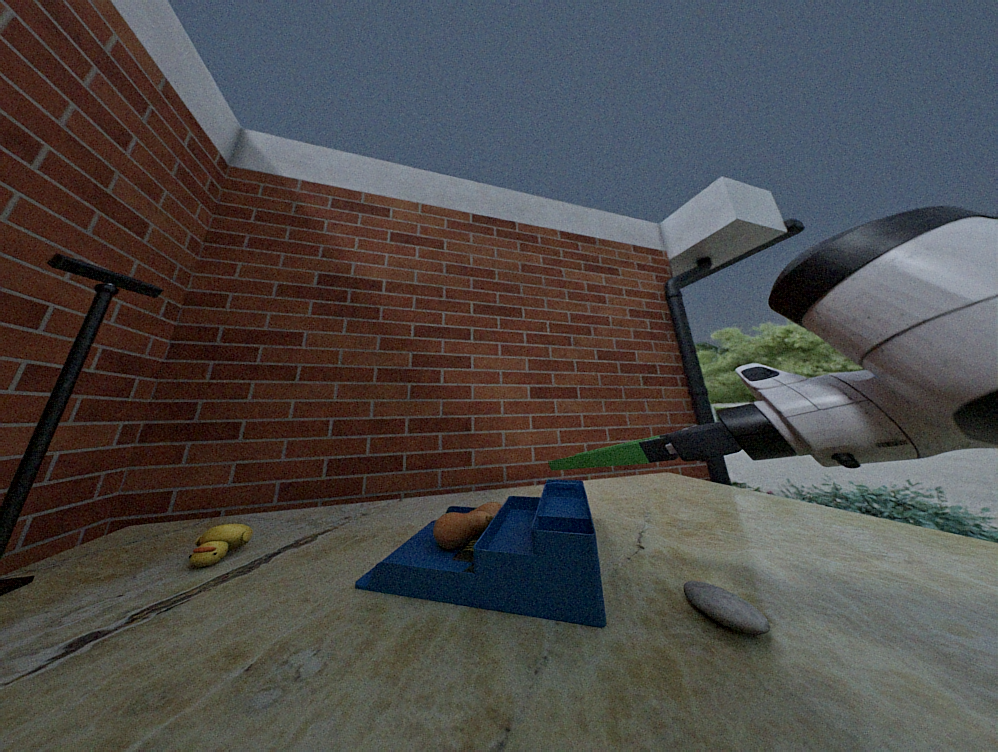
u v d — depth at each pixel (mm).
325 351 908
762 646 267
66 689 237
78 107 558
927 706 211
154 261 738
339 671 249
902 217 161
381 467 856
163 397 756
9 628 309
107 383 641
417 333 1015
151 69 700
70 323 565
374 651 269
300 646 277
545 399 1085
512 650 268
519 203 1359
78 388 585
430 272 1105
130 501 680
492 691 228
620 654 261
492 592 327
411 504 718
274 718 211
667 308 1441
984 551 434
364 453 854
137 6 659
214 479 737
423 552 455
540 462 1005
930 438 174
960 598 328
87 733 203
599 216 1503
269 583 384
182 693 231
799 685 228
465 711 213
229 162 1001
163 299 770
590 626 296
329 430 845
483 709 214
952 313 132
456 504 711
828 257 177
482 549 344
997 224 142
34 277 508
